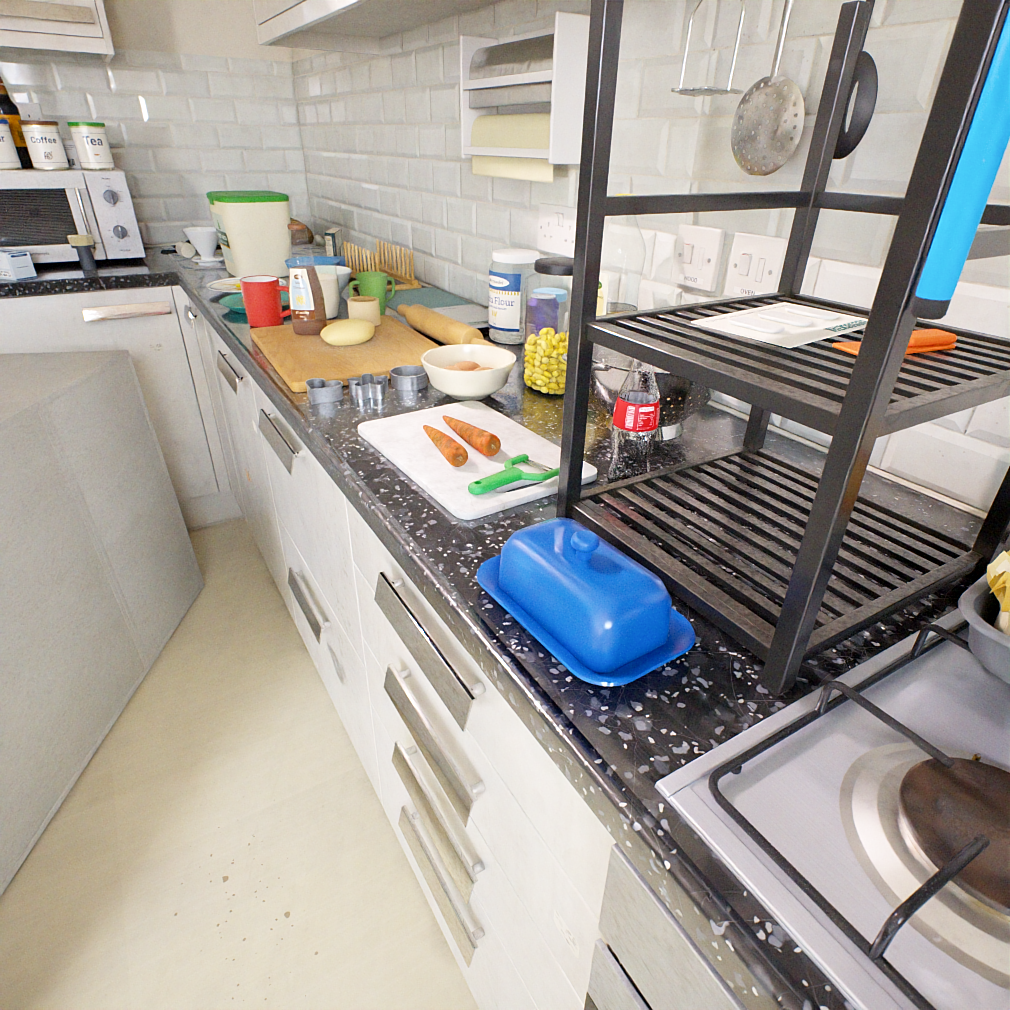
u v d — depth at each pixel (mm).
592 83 484
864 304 778
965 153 293
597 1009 507
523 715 491
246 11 2208
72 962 1130
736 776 414
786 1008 308
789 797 402
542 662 506
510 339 1292
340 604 1102
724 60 858
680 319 599
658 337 551
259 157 2407
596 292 561
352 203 2158
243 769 1478
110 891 1236
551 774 521
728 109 872
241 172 2401
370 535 822
